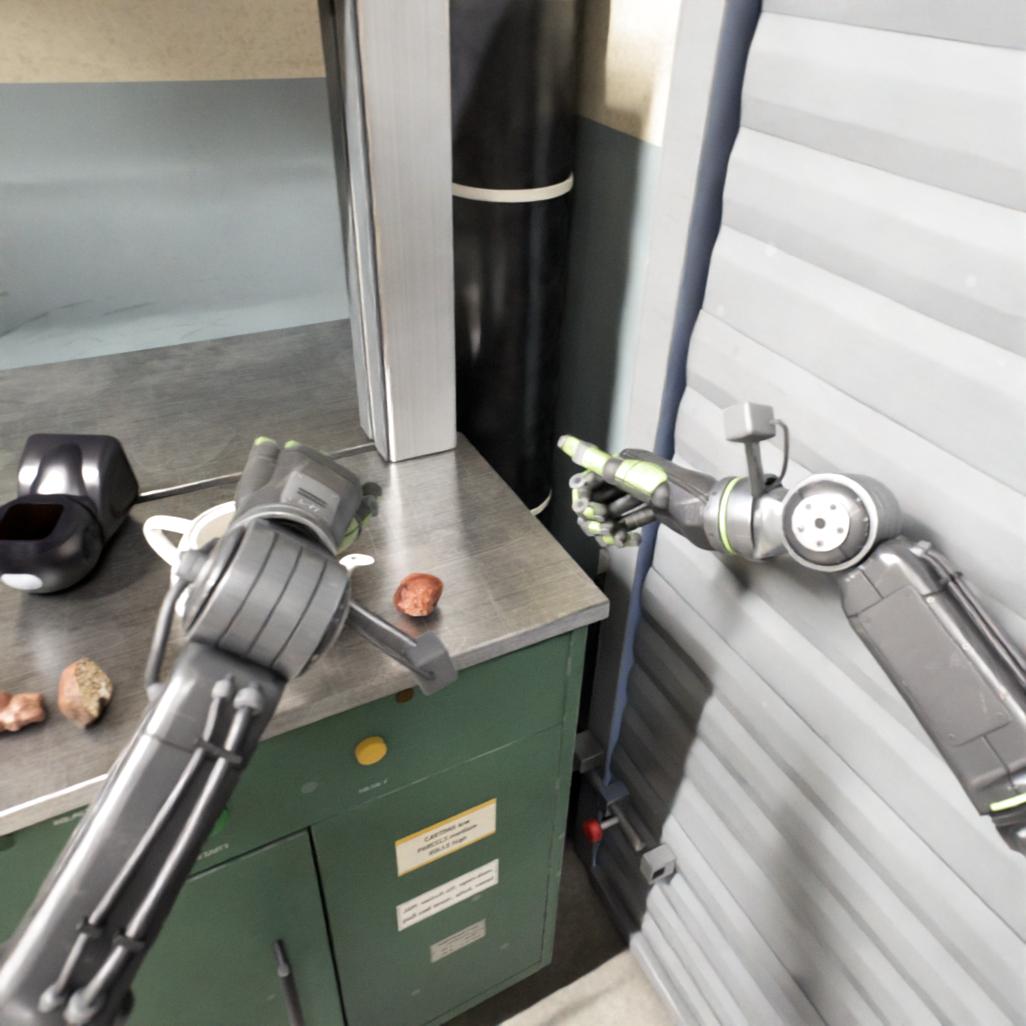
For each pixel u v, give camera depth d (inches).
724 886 40.52
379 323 32.26
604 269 40.95
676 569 37.77
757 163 27.85
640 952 49.38
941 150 22.13
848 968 33.57
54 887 13.63
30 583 27.15
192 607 15.04
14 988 13.25
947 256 22.66
